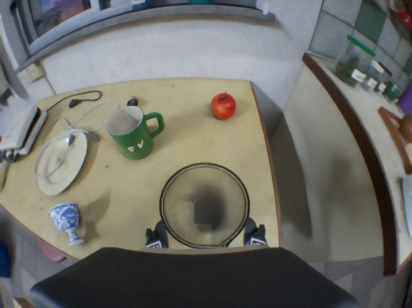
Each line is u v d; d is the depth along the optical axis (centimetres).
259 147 35.8
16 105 52.0
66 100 48.6
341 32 27.9
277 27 34.1
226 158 34.1
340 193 27.5
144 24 35.1
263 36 37.4
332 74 31.4
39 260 61.2
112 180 30.8
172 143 36.2
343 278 61.5
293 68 44.9
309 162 42.4
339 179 28.5
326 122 34.2
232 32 37.6
